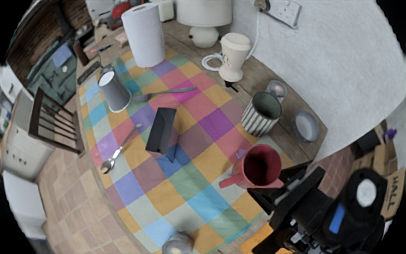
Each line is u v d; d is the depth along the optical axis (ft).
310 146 1.174
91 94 1.421
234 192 1.013
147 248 0.754
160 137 1.167
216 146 1.165
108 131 1.205
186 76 1.501
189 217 0.919
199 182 1.029
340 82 0.869
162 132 1.205
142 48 1.306
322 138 1.211
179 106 1.326
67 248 1.417
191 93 1.391
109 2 2.704
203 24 1.242
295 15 0.792
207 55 1.676
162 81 1.468
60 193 2.612
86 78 1.577
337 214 0.188
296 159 1.121
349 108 0.882
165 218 0.905
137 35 1.138
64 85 3.633
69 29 2.738
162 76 1.496
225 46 0.949
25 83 1.536
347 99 0.868
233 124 1.258
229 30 1.766
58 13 1.533
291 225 0.908
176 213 0.929
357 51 0.487
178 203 0.964
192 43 1.805
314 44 0.914
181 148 1.161
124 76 1.494
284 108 1.360
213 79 1.490
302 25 0.881
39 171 2.689
